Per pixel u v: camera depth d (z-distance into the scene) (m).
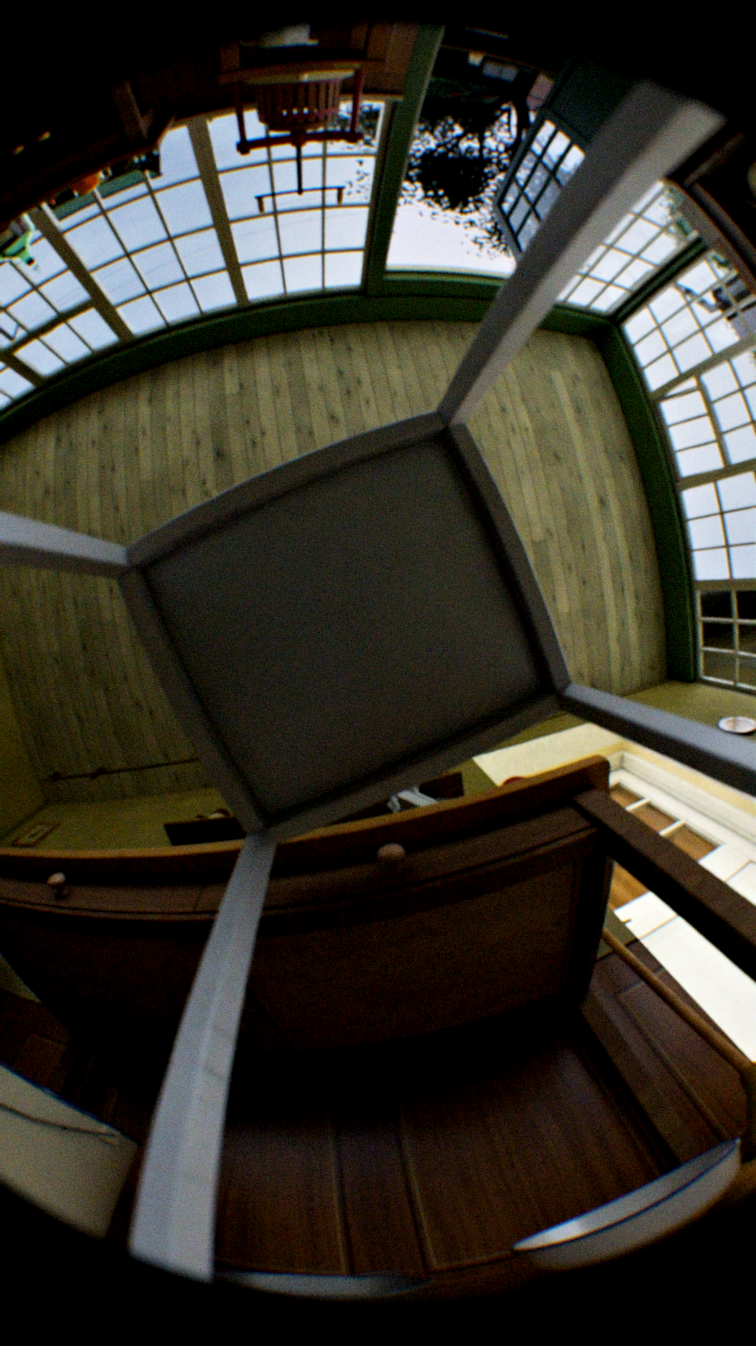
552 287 0.142
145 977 0.403
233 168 0.511
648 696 2.172
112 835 1.550
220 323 1.520
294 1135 0.306
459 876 0.402
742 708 1.561
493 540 0.397
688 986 0.624
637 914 0.998
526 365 1.987
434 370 1.933
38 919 0.340
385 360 1.890
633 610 2.304
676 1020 0.376
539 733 2.057
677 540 2.035
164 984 0.408
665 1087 0.245
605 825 0.403
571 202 0.075
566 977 0.497
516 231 1.281
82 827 1.634
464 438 0.360
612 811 0.423
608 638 2.302
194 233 0.827
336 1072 0.465
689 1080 0.231
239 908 0.259
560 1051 0.424
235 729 0.397
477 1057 0.464
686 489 1.864
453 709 0.424
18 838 1.424
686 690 2.077
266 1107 0.368
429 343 1.900
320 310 1.632
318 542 0.382
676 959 0.743
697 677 2.155
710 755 0.195
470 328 1.907
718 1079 0.194
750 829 1.059
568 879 0.456
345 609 0.395
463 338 1.915
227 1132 0.290
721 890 0.231
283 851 0.455
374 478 0.380
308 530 0.379
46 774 1.952
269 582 0.382
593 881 0.456
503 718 0.413
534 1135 0.256
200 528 0.346
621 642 2.321
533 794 0.488
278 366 1.819
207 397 1.794
